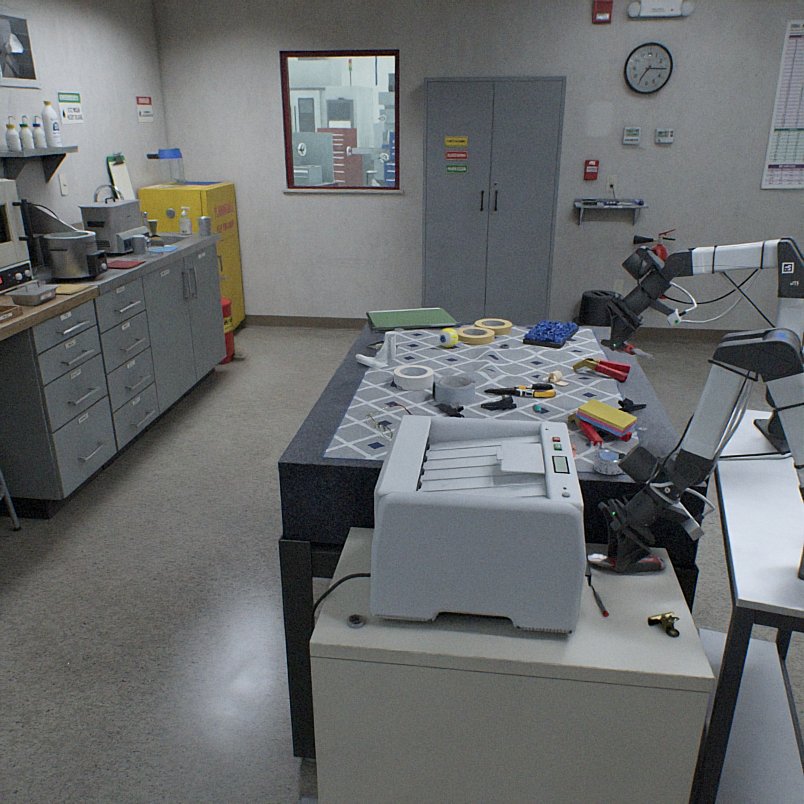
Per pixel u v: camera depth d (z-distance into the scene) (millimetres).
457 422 1488
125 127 4856
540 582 1215
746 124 4934
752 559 1279
